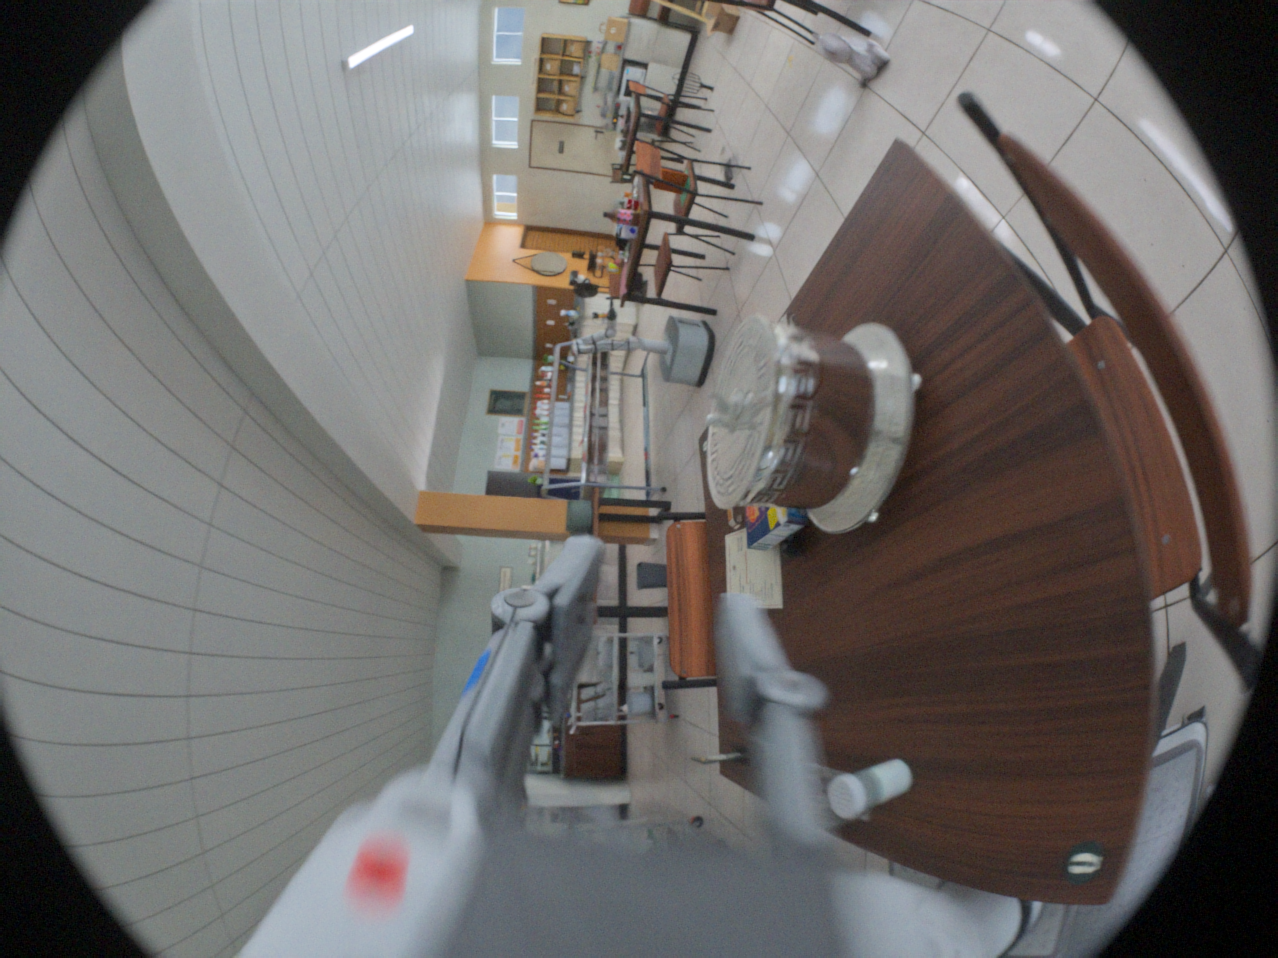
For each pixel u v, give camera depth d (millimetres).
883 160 367
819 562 523
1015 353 241
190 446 1167
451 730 60
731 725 718
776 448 360
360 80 1642
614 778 4946
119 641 672
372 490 2899
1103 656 141
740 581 754
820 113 1427
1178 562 160
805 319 578
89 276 428
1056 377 203
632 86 2786
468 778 52
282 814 1455
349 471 2552
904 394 349
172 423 1040
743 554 752
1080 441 183
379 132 2177
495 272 5826
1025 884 115
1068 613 181
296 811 1606
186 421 1127
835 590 482
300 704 1970
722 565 848
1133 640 117
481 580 5933
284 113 1144
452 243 4737
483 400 7086
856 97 1152
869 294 432
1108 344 268
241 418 1523
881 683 375
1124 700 110
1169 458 184
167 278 828
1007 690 222
